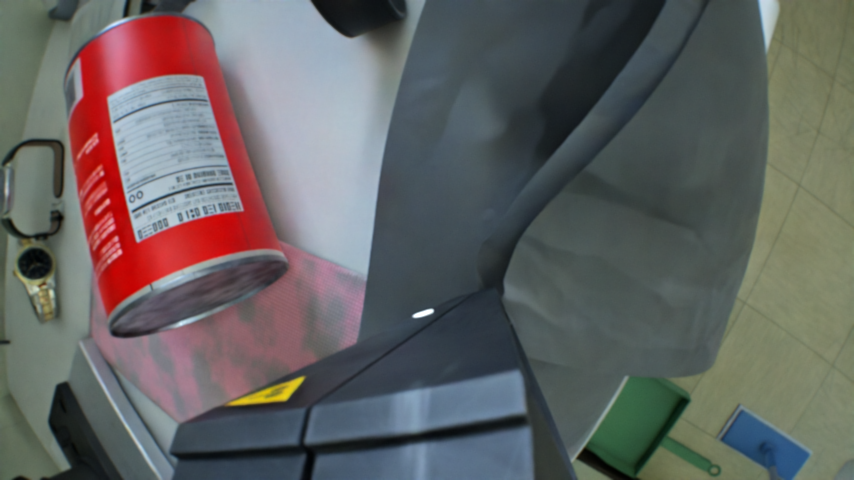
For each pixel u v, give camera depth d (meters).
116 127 0.156
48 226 0.333
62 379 0.361
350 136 0.207
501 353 0.057
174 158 0.162
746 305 0.909
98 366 0.300
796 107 0.778
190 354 0.266
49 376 0.375
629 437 1.056
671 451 0.971
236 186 0.180
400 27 0.189
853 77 0.686
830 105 0.735
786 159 0.815
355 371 0.071
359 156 0.207
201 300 0.207
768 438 0.902
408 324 0.109
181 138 0.165
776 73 0.781
